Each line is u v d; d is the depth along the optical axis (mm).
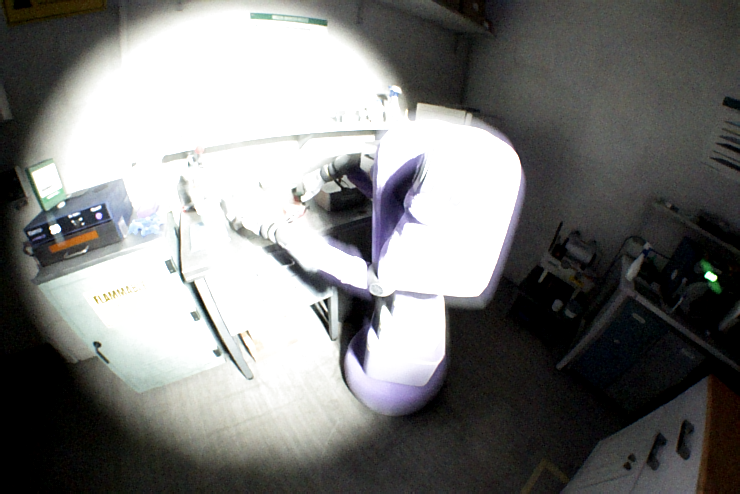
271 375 1217
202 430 870
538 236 1752
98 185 693
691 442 251
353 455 897
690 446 245
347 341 1473
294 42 1022
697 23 405
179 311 869
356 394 1124
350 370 1153
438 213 455
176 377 986
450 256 605
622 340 893
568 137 1349
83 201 567
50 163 445
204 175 1102
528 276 1638
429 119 1423
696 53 474
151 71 713
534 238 1785
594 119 1153
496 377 1260
